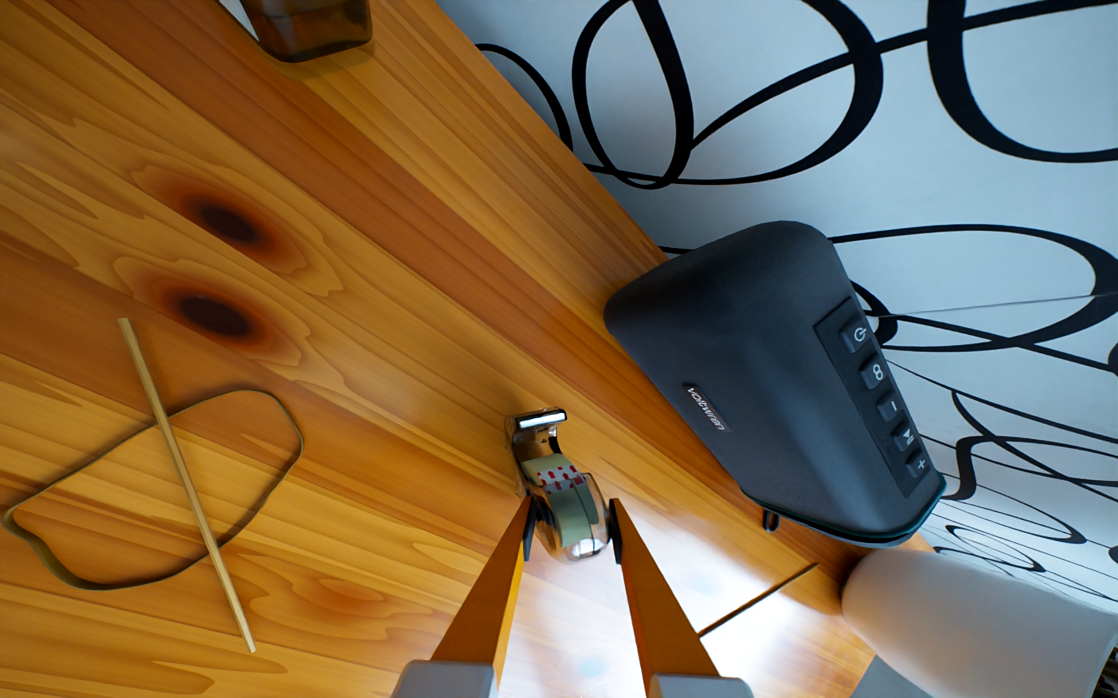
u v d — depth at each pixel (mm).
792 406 148
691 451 252
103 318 127
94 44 120
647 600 101
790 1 117
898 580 307
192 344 138
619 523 139
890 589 305
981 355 194
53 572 127
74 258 123
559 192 192
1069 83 102
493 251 181
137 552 138
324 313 154
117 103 123
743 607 296
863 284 196
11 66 113
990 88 110
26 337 121
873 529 186
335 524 165
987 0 97
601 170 228
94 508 132
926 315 191
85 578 133
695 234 232
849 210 165
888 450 163
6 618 126
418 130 161
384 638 180
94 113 121
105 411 130
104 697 139
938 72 113
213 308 139
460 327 178
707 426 205
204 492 144
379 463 170
